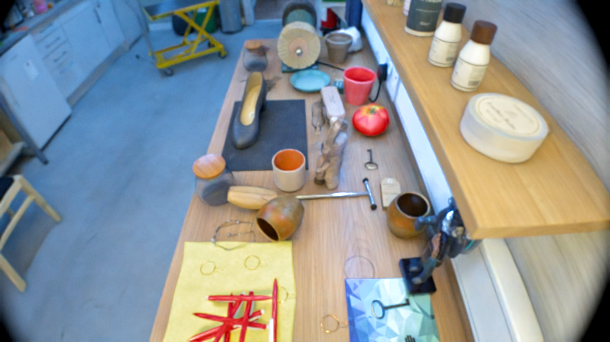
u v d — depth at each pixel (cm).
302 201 70.1
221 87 280.0
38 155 205.7
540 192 23.8
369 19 113.1
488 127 25.4
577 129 27.9
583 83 26.4
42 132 222.0
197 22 365.9
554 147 27.8
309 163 79.0
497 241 40.8
